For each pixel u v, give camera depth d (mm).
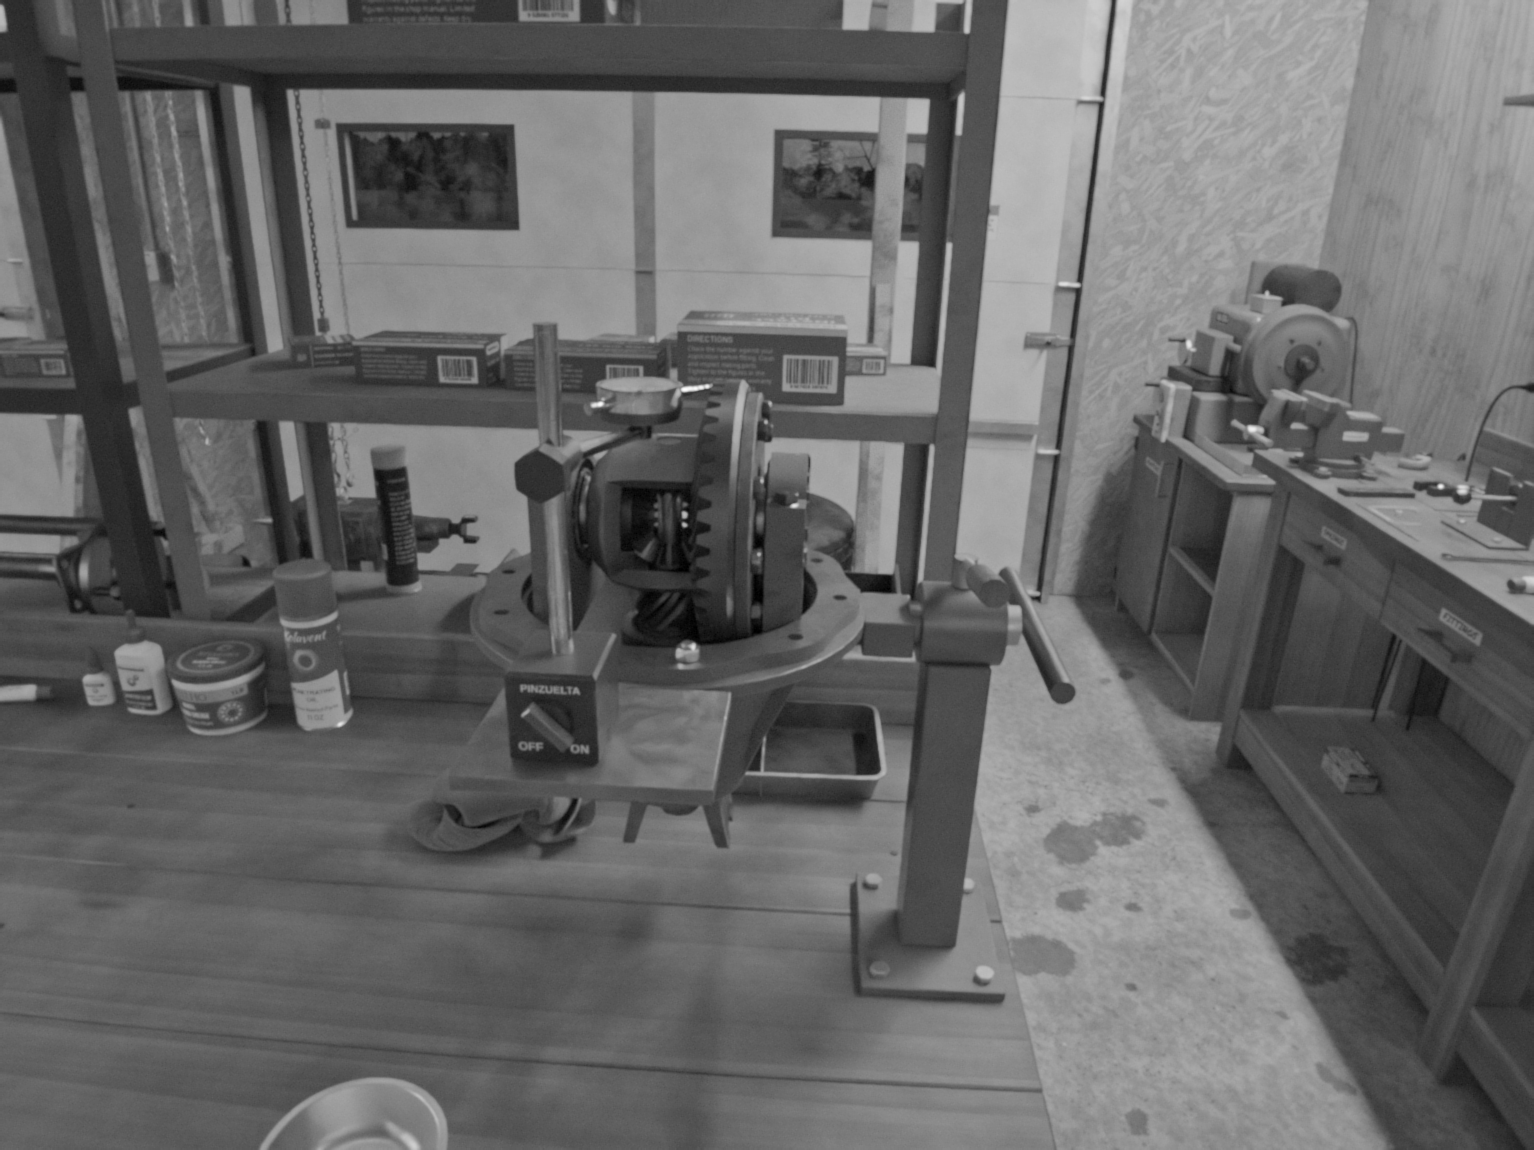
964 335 1103
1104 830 2518
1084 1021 1922
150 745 1137
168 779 1074
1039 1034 1890
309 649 1141
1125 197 3443
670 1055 752
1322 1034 1894
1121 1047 1862
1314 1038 1885
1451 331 2716
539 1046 756
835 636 714
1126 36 3252
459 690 1250
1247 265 3503
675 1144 679
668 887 936
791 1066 745
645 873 955
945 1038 774
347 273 3625
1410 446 2898
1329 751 2411
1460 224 2683
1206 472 2903
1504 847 1647
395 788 1075
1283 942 2138
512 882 936
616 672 586
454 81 1375
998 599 631
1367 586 2123
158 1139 663
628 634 798
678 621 790
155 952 830
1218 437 3180
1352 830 2196
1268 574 2592
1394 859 2097
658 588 730
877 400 1216
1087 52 3234
